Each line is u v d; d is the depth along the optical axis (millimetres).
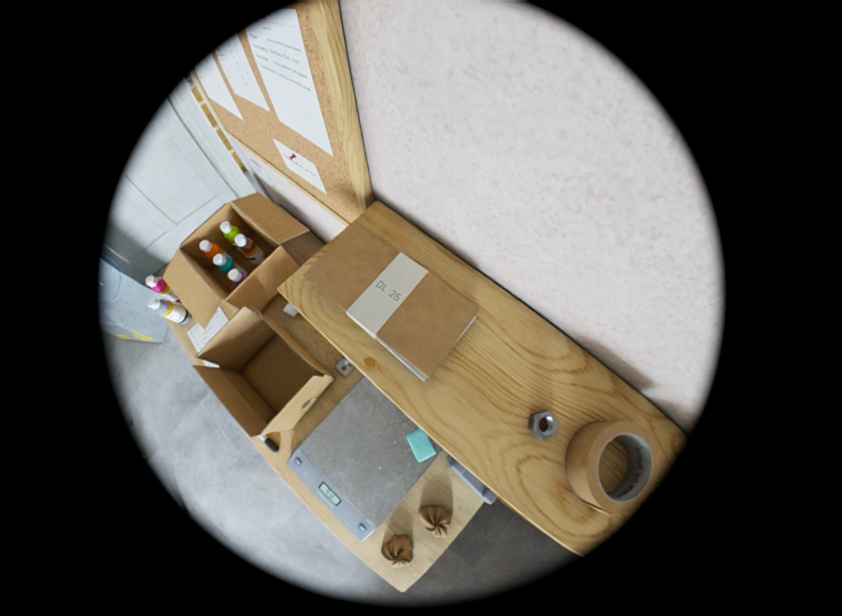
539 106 181
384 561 637
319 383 726
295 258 991
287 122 432
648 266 209
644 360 290
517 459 308
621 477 293
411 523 676
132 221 1582
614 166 175
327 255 386
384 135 327
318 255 418
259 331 794
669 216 169
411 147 311
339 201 544
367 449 699
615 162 172
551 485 295
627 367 322
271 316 906
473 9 154
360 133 347
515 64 169
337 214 606
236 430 1550
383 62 241
